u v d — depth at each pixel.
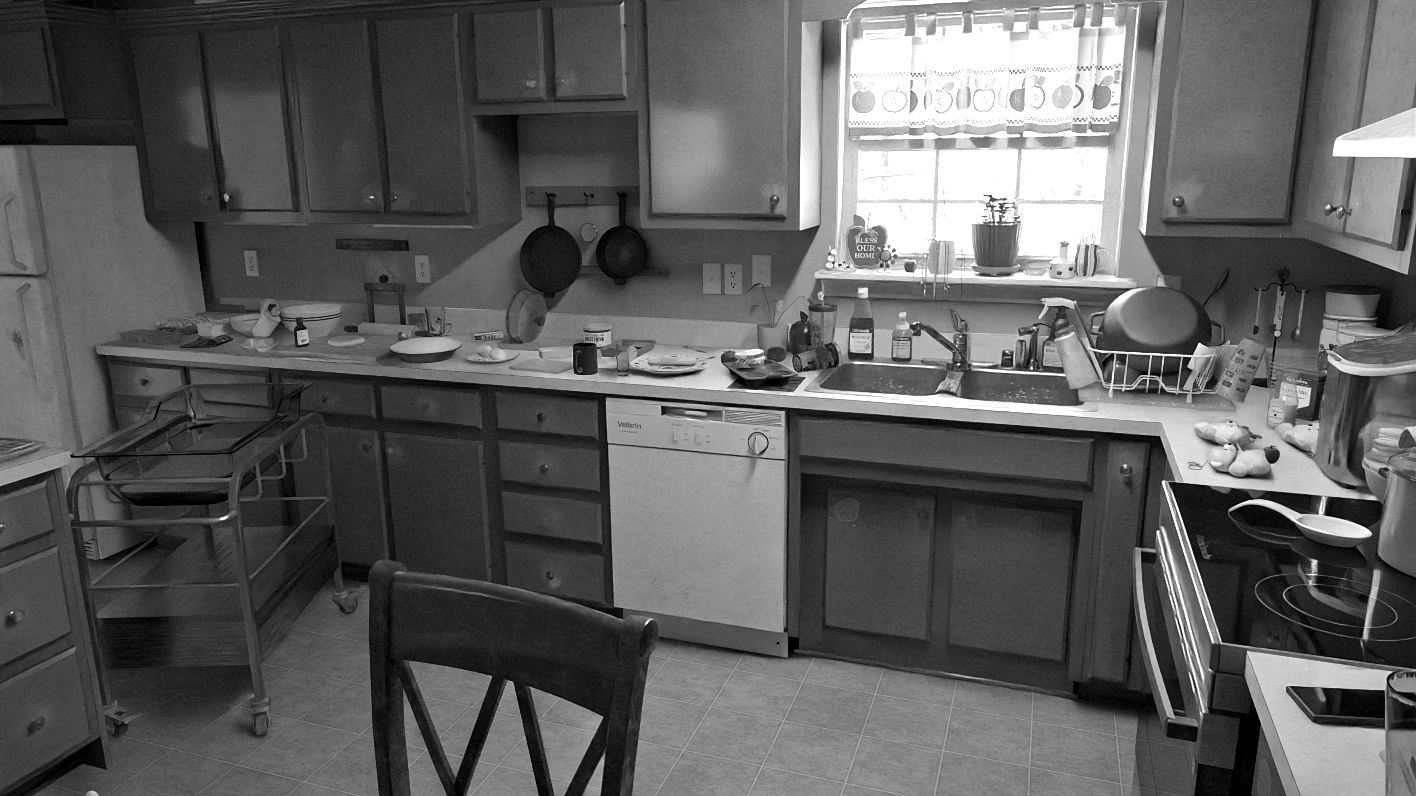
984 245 3.142
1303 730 1.196
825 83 3.283
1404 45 1.911
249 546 3.233
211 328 3.934
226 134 3.775
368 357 3.427
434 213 3.546
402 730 1.530
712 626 3.245
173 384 3.744
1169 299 2.810
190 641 2.764
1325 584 1.586
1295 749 1.159
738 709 2.890
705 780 2.564
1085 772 2.578
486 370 3.270
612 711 1.309
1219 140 2.647
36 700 2.414
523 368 3.254
